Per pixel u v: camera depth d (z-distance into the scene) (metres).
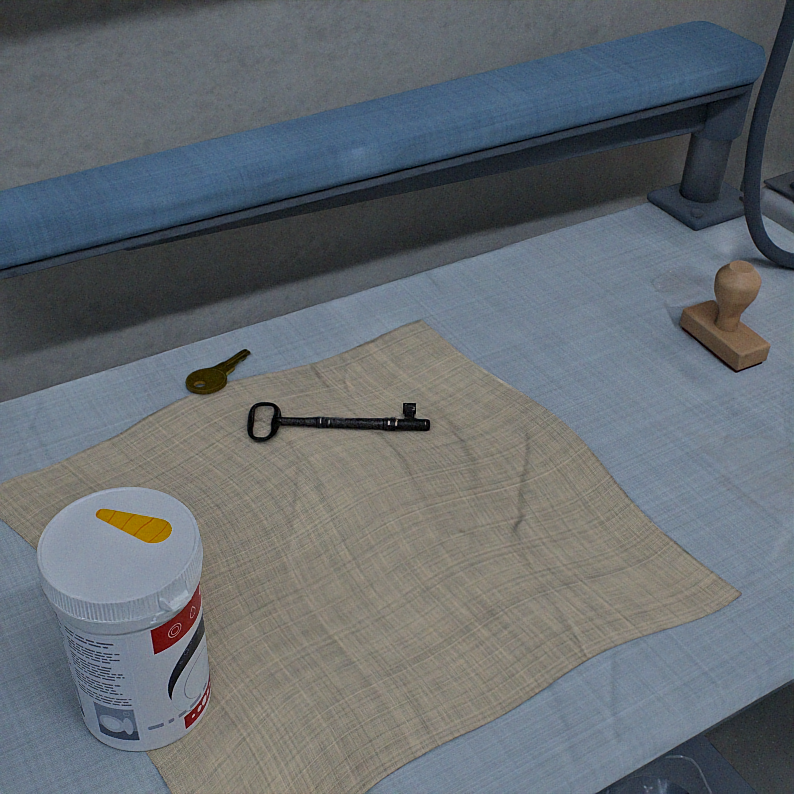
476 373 0.766
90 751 0.534
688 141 1.016
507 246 0.899
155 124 0.731
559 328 0.811
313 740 0.542
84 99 0.696
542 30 0.855
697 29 0.872
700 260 0.888
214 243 0.807
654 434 0.724
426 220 0.902
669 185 1.036
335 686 0.566
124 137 0.724
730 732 1.610
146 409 0.729
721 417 0.739
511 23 0.836
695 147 0.919
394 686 0.567
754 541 0.652
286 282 0.863
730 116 0.888
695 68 0.820
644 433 0.724
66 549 0.482
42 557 0.478
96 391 0.742
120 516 0.497
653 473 0.695
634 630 0.598
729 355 0.773
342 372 0.763
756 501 0.678
